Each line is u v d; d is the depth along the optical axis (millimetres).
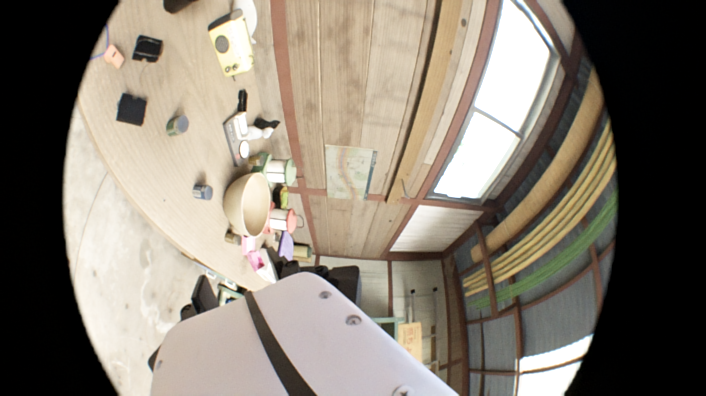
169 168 214
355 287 83
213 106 328
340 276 96
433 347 1252
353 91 561
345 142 741
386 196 995
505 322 755
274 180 644
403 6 305
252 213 541
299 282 71
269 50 440
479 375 784
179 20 105
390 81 514
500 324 817
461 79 434
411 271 1792
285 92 569
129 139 93
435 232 1508
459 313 1420
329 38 418
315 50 451
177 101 199
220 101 352
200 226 330
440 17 283
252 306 53
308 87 558
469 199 967
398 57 443
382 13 338
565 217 224
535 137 502
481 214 1192
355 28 387
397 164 806
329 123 674
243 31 263
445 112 557
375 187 951
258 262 605
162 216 199
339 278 94
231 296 1252
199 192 294
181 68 178
